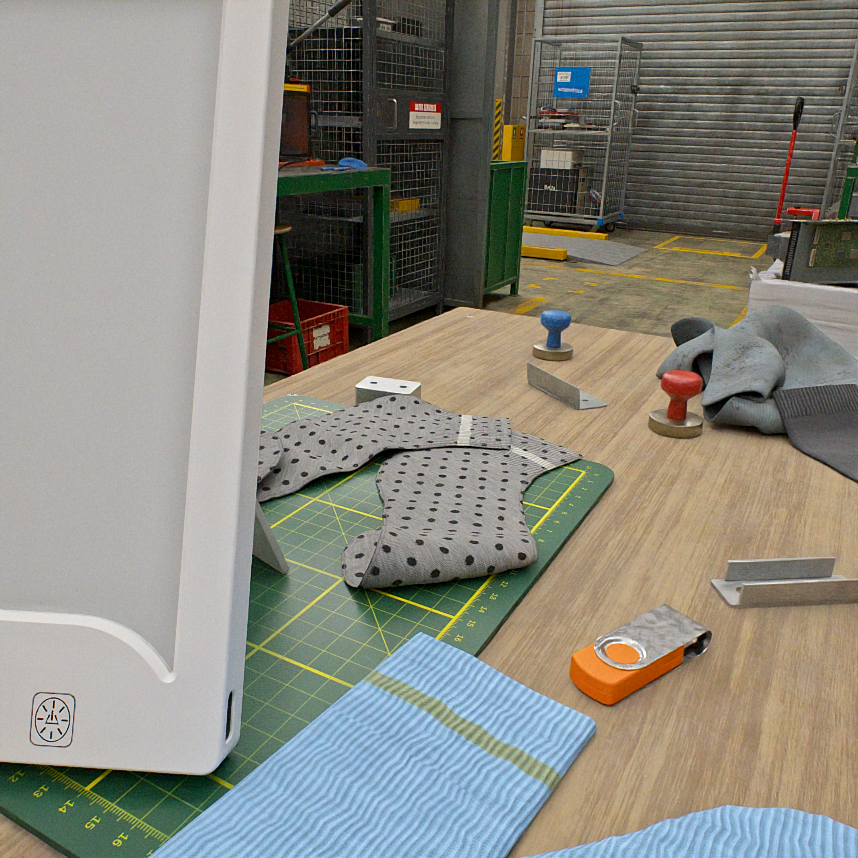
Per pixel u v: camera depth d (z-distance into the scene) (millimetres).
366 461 402
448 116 3806
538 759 223
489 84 3722
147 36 225
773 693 258
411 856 192
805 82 6848
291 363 3137
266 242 225
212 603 207
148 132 222
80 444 216
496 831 200
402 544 299
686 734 240
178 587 212
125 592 213
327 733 226
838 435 465
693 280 5417
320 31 3376
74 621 209
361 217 3582
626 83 7551
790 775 226
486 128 3796
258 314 220
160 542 213
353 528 345
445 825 201
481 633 277
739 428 485
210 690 205
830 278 2872
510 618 293
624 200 7900
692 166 7498
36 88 225
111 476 215
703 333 588
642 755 231
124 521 214
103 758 205
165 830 198
